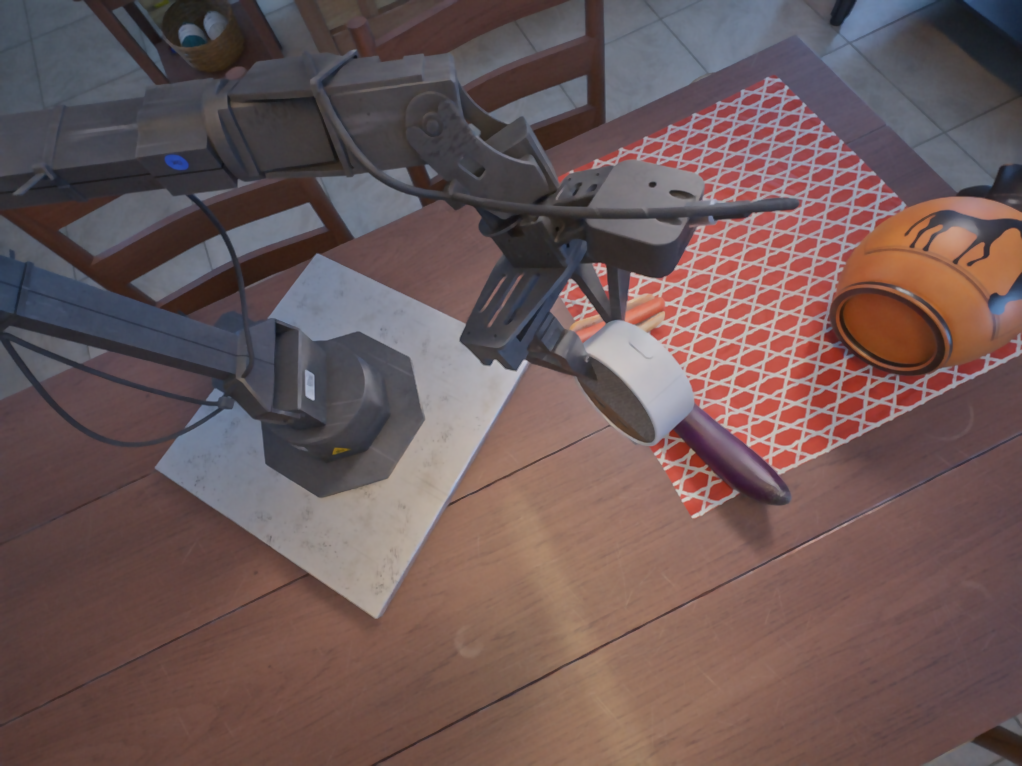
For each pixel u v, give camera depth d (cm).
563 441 63.1
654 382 35.2
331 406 57.0
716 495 59.0
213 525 64.5
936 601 53.3
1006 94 160.6
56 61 216.2
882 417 59.9
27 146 25.2
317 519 61.4
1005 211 48.6
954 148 156.3
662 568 57.2
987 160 153.8
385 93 23.7
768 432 60.7
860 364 62.2
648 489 60.1
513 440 63.8
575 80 182.0
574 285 70.0
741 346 64.5
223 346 47.1
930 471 57.5
